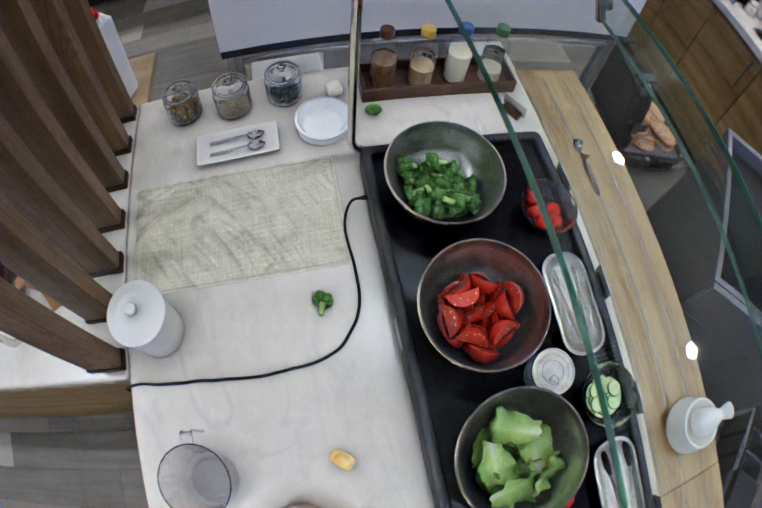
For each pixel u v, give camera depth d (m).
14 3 0.423
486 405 0.709
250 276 0.883
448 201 0.850
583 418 0.776
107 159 0.834
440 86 1.070
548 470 0.645
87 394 0.997
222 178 0.964
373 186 0.913
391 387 0.823
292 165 0.989
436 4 1.012
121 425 1.444
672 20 1.901
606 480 0.727
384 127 1.049
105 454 1.389
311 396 0.805
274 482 0.736
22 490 1.252
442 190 0.884
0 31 0.395
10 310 0.438
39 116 0.542
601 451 0.739
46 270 0.576
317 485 0.742
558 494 0.655
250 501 0.717
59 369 0.765
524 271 0.800
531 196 0.883
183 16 2.309
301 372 0.821
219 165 0.978
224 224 0.922
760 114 1.502
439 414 0.766
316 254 0.912
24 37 0.488
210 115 1.032
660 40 2.055
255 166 0.982
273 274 0.889
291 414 0.789
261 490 0.728
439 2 1.007
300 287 0.884
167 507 0.691
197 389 0.789
